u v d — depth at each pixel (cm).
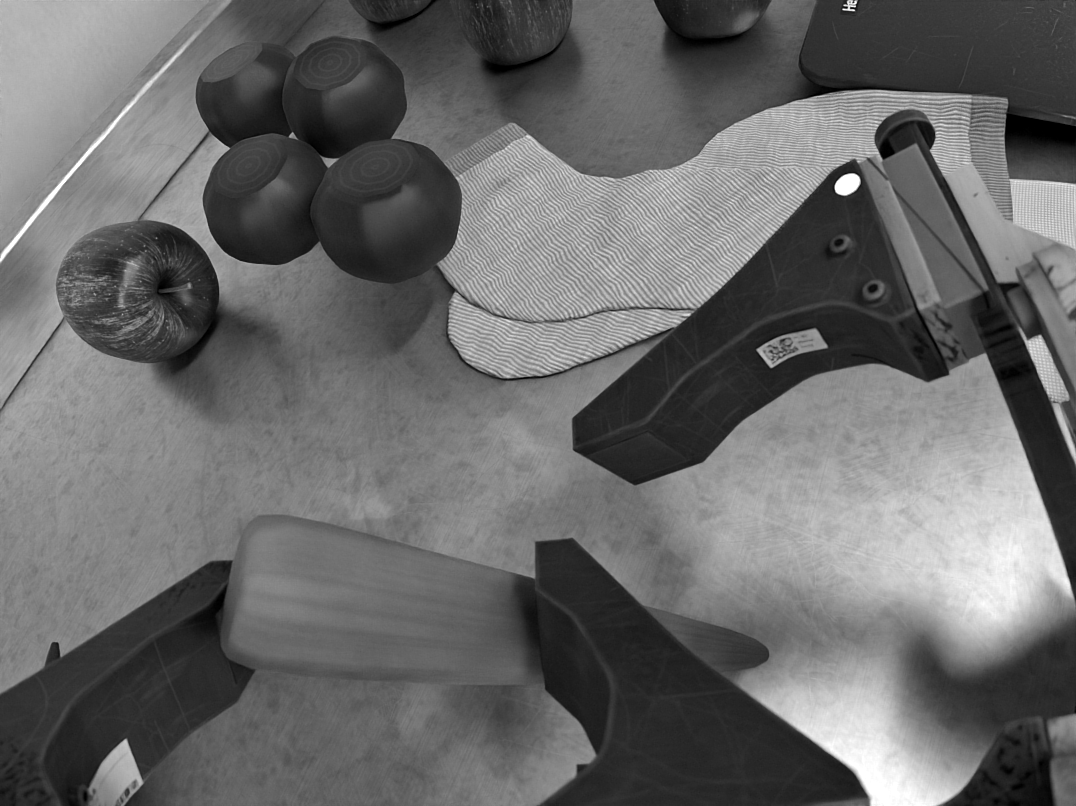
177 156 45.2
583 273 30.8
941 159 29.5
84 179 39.5
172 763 25.0
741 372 14.3
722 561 23.9
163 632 12.5
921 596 21.6
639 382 14.9
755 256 14.1
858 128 31.5
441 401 30.3
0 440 37.0
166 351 32.8
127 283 30.1
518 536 26.3
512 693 23.5
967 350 12.0
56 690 10.7
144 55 45.6
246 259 29.1
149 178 43.7
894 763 19.4
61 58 40.3
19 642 29.7
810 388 26.2
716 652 18.9
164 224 32.5
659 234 30.7
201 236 41.0
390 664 13.5
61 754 9.7
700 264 29.5
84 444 34.9
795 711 20.9
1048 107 27.8
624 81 38.1
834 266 12.6
